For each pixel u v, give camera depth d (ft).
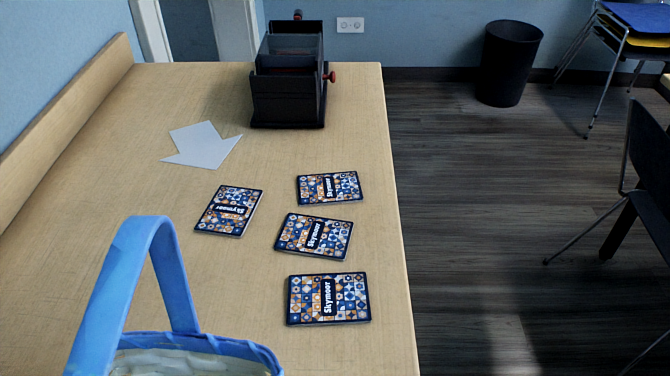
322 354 1.361
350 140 2.241
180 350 1.037
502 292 5.011
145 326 1.437
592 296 4.937
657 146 3.098
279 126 2.306
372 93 2.609
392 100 8.335
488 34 7.468
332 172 2.044
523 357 4.401
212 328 1.432
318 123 2.295
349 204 1.876
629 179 6.521
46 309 1.476
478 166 6.777
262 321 1.451
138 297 1.524
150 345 1.021
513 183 6.465
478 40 8.296
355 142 2.227
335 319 1.439
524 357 4.401
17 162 1.837
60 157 2.153
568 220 5.874
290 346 1.382
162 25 3.390
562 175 6.599
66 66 2.296
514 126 7.621
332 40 8.358
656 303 4.822
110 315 0.613
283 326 1.436
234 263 1.637
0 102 1.815
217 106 2.505
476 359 4.400
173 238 0.846
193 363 1.053
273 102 2.222
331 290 1.525
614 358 4.336
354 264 1.628
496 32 7.960
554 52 8.402
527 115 7.894
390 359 1.347
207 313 1.475
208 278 1.585
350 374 1.312
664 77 3.916
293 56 2.299
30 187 1.929
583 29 7.478
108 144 2.230
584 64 8.542
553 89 8.640
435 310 4.840
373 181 1.992
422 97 8.409
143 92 2.641
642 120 3.281
